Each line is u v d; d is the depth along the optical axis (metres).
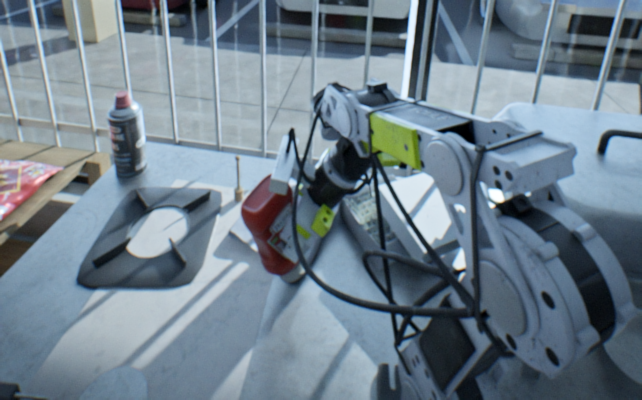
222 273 0.631
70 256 0.654
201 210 0.747
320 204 0.535
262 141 0.983
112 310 0.573
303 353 0.528
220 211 0.752
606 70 0.792
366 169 0.512
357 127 0.447
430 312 0.292
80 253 0.660
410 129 0.342
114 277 0.616
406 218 0.346
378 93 0.475
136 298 0.590
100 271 0.625
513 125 0.315
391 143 0.373
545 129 0.608
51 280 0.615
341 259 0.663
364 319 0.572
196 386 0.491
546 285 0.230
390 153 0.376
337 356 0.526
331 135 0.556
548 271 0.235
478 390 0.355
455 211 0.297
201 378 0.499
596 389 0.504
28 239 1.191
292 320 0.567
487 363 0.337
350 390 0.492
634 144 0.579
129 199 0.768
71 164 0.934
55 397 0.478
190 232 0.700
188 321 0.561
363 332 0.555
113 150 0.808
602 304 0.234
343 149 0.500
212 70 0.949
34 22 0.995
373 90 0.476
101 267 0.631
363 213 0.718
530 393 0.497
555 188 0.288
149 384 0.492
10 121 1.122
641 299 0.465
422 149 0.335
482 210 0.264
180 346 0.531
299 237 0.503
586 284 0.235
